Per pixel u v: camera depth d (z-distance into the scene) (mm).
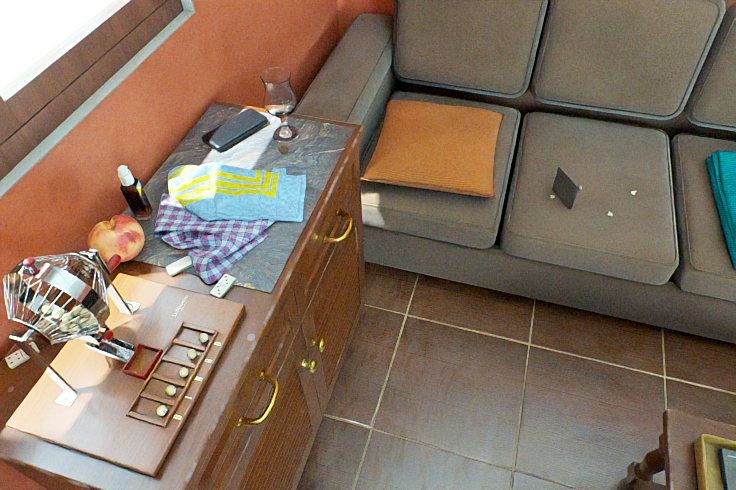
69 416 809
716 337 1679
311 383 1349
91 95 1032
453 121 1671
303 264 1091
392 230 1744
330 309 1390
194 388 833
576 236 1533
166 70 1185
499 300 1903
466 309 1882
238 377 863
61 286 709
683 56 1622
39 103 922
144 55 1124
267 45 1622
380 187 1674
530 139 1817
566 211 1584
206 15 1287
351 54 1831
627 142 1794
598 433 1589
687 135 1820
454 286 1947
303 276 1125
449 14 1744
